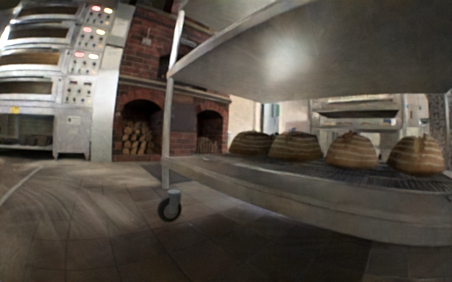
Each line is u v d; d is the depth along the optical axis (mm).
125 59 1677
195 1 549
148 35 1835
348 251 396
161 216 561
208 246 464
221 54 418
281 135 487
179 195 608
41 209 372
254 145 574
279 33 305
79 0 1065
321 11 218
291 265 375
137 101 1996
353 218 163
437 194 120
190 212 701
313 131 3529
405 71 320
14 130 1298
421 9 102
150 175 1285
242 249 458
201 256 411
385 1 140
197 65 491
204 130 3187
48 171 838
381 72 377
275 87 677
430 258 184
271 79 587
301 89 668
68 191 641
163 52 1998
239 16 649
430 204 131
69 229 358
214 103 2649
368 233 146
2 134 926
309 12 228
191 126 2355
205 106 2524
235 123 5194
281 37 319
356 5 179
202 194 959
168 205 578
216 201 863
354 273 295
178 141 2247
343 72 441
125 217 559
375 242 404
